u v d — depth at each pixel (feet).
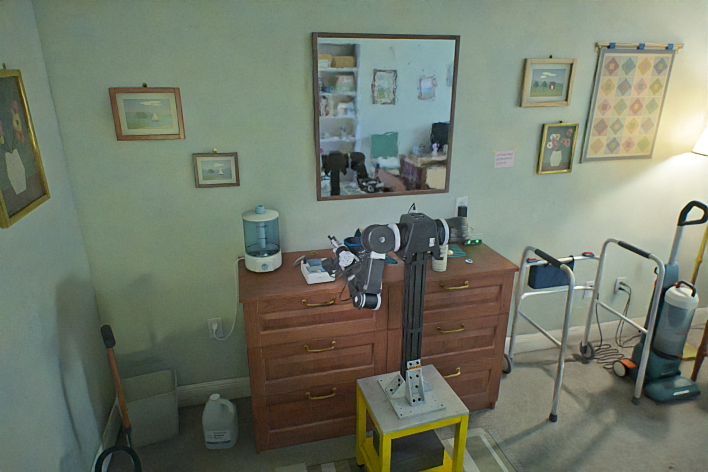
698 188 9.453
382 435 5.515
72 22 5.883
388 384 6.128
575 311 9.759
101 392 7.030
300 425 7.078
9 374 4.478
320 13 6.570
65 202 6.247
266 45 6.536
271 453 7.132
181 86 6.443
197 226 7.160
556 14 7.446
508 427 7.658
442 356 7.287
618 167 8.774
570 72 7.812
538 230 8.807
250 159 7.016
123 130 6.427
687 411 8.023
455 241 5.350
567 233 9.005
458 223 5.357
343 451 7.171
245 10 6.323
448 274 6.773
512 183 8.311
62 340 5.772
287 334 6.453
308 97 6.920
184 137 6.612
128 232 6.932
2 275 4.503
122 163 6.589
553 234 8.928
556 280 8.827
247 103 6.734
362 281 5.151
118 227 6.872
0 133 4.647
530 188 8.442
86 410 6.367
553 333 9.776
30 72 5.507
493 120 7.800
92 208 6.692
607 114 8.272
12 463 4.398
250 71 6.599
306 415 7.017
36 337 5.094
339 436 7.451
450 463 6.330
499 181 8.230
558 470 6.832
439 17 7.002
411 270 5.401
